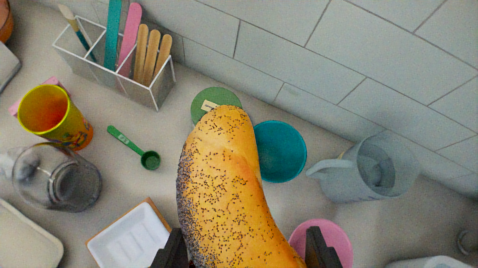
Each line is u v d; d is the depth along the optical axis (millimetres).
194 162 155
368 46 345
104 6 507
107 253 428
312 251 150
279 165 540
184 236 161
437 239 533
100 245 426
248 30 412
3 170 431
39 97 421
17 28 569
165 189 501
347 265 443
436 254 522
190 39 493
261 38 416
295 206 520
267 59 454
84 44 499
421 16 277
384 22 305
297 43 394
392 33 313
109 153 509
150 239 447
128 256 436
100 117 529
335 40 360
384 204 543
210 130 160
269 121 504
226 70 535
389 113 445
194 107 457
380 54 348
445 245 530
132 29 471
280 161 542
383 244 517
